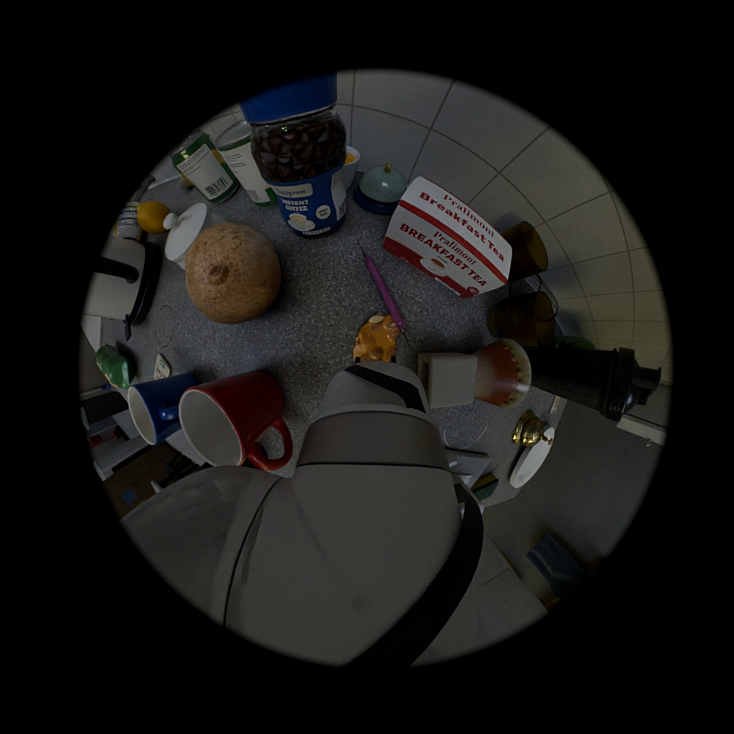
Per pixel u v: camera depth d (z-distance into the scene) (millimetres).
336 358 178
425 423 59
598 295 98
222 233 60
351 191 139
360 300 171
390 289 174
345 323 173
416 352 192
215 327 143
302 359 172
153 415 63
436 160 88
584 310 149
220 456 92
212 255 63
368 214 151
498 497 325
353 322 174
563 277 138
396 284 174
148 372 116
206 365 148
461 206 94
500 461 275
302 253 149
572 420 582
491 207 122
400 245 142
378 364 101
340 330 174
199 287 69
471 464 230
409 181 135
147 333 106
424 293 181
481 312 199
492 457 264
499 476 292
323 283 161
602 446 306
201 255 58
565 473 484
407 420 55
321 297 164
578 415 546
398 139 71
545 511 472
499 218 131
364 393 80
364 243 159
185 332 131
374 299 173
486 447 251
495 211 124
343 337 175
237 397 96
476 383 147
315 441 52
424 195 88
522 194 75
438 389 144
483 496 249
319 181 69
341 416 56
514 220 118
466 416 224
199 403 92
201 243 55
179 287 115
